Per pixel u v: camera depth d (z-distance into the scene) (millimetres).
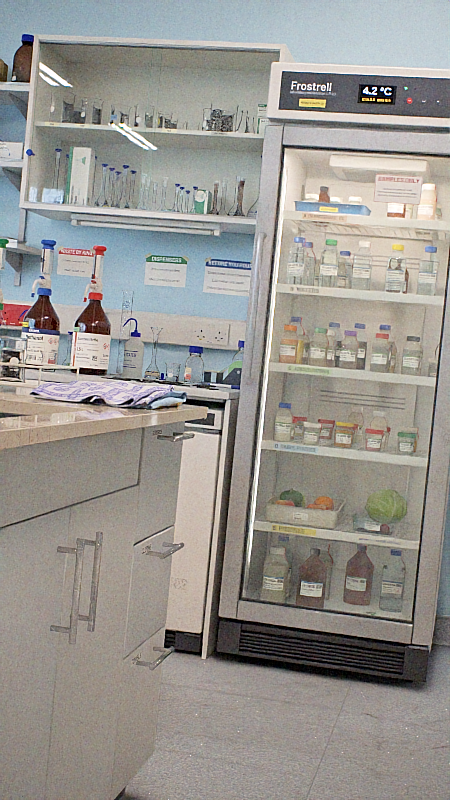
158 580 2505
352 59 4424
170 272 4587
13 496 1639
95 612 1931
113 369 4643
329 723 3297
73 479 1886
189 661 3812
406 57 4383
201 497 3853
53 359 4104
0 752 1690
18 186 4621
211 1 4531
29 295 4710
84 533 1971
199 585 3861
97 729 2166
